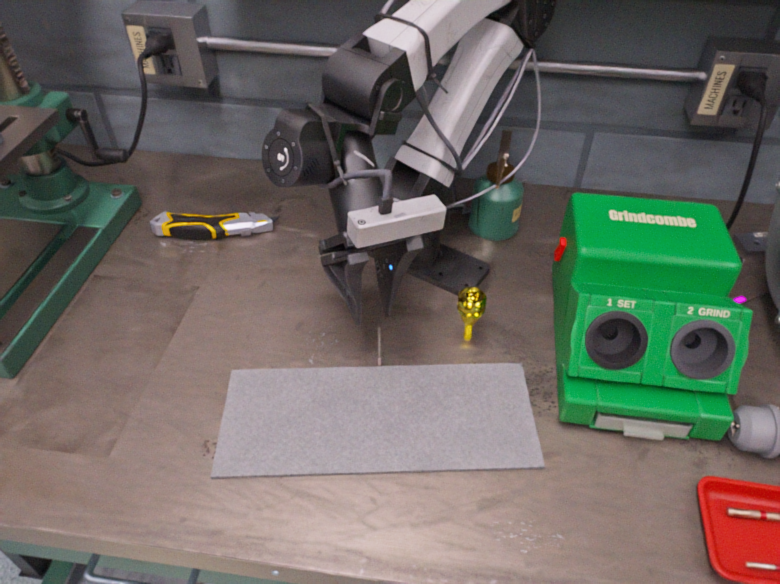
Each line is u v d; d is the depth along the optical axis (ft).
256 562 1.882
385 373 2.374
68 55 3.218
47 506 1.992
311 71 3.094
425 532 1.943
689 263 2.126
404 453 2.127
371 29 2.062
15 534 1.996
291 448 2.137
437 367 2.398
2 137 2.273
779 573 1.856
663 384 2.094
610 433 2.208
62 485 2.045
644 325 2.061
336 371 2.379
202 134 3.440
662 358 2.075
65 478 2.063
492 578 1.844
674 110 2.977
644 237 2.209
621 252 2.149
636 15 2.708
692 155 3.124
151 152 3.507
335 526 1.954
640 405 2.099
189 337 2.515
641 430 2.180
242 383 2.334
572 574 1.855
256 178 3.332
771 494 2.006
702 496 1.975
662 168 3.196
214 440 2.173
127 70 3.231
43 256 2.700
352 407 2.261
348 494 2.032
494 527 1.956
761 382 2.378
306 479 2.069
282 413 2.239
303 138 1.877
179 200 3.183
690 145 3.088
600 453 2.150
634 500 2.026
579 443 2.178
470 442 2.160
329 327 2.561
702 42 2.747
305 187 3.276
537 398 2.314
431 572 1.855
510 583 1.834
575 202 2.379
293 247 2.925
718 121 2.797
